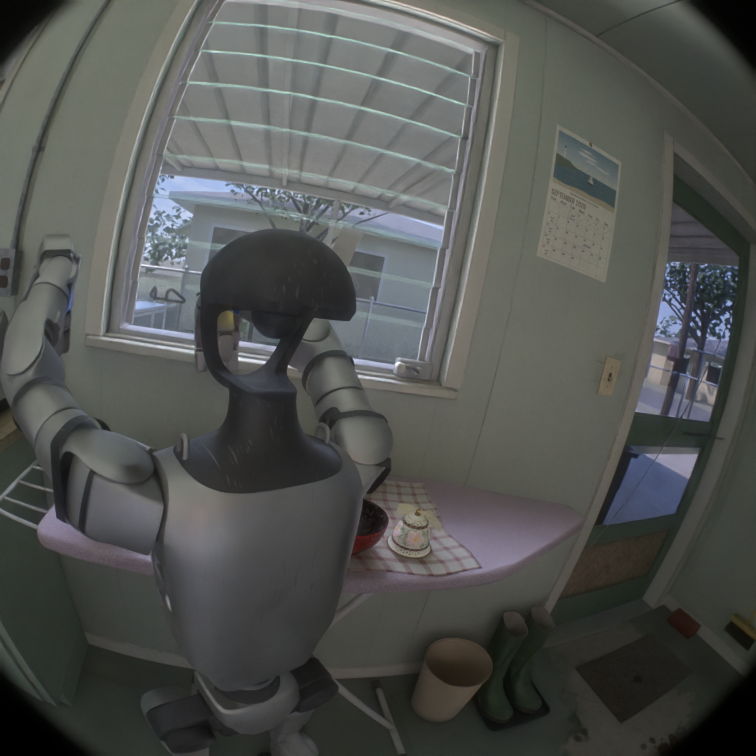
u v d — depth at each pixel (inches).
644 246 40.48
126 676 33.34
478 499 34.88
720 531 55.90
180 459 11.64
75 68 22.57
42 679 19.59
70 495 9.55
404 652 46.22
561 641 55.22
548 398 41.40
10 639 17.16
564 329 40.00
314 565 13.63
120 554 17.83
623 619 60.00
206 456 11.81
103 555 17.36
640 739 28.21
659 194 39.59
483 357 38.47
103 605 35.22
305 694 18.76
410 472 39.48
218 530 10.70
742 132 33.37
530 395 40.74
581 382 42.08
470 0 29.46
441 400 38.45
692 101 34.99
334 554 14.30
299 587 13.45
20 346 11.58
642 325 42.76
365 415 17.89
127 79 24.87
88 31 20.90
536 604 49.93
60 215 26.52
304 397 35.41
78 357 29.79
